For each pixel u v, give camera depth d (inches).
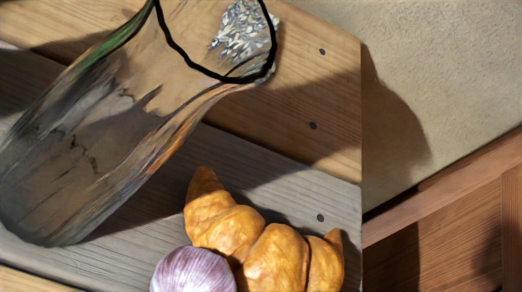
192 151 25.29
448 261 38.45
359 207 28.29
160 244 23.34
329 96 29.68
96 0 25.55
